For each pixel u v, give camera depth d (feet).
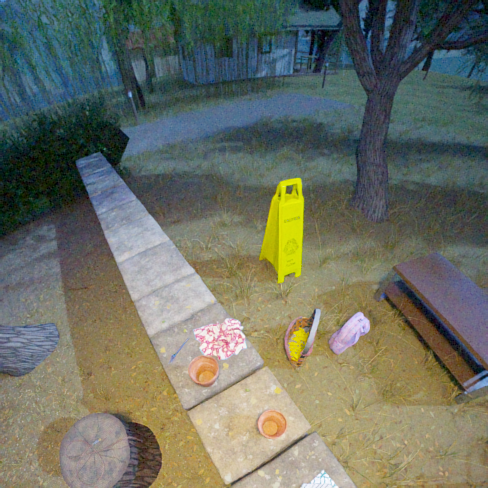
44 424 5.830
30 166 10.232
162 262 5.236
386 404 5.403
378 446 4.923
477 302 5.061
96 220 11.201
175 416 5.757
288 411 3.339
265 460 3.231
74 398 6.127
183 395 3.599
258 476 2.917
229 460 3.057
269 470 2.944
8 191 10.057
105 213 6.868
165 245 5.565
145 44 18.686
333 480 2.790
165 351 4.027
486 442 4.586
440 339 5.603
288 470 2.919
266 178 11.292
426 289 5.398
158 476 5.033
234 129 17.541
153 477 4.945
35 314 8.009
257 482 2.878
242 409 3.417
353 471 4.458
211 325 4.215
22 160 9.747
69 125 9.729
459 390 5.297
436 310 5.082
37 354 6.698
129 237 5.939
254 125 17.235
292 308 7.160
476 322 4.766
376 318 6.629
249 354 3.870
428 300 5.218
